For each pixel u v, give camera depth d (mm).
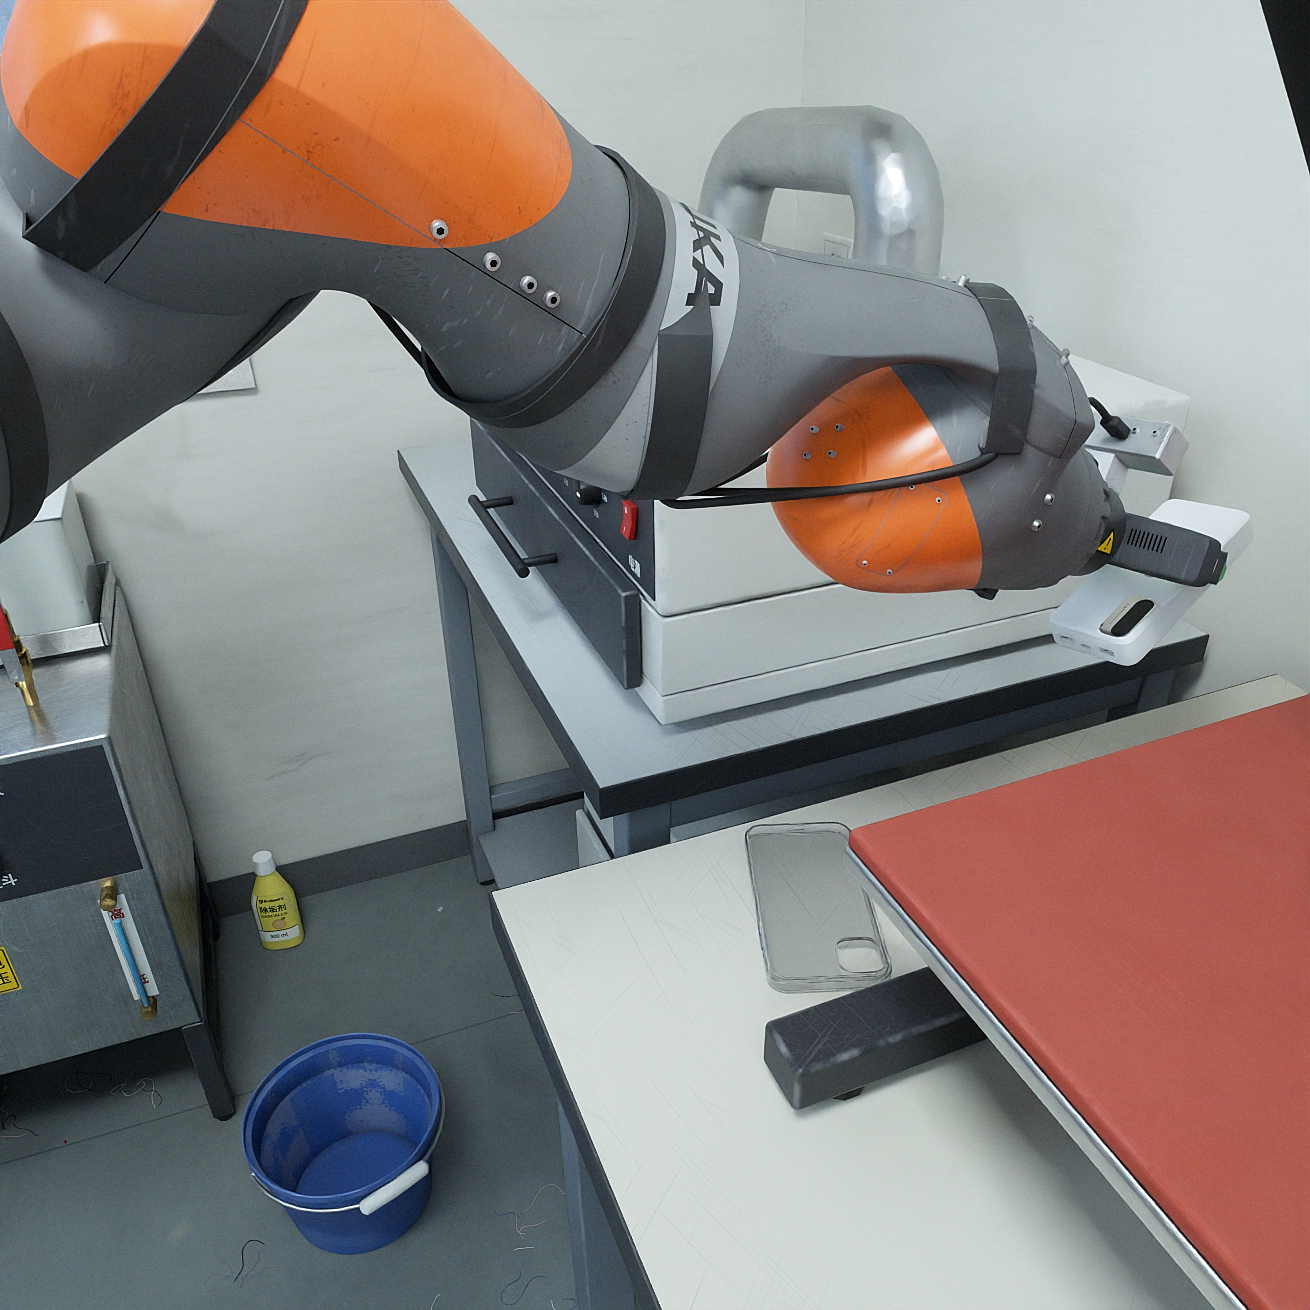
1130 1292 496
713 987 668
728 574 847
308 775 1795
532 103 398
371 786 1852
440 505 1365
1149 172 1026
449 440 1621
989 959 460
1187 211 996
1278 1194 361
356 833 1885
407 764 1859
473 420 1268
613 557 924
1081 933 472
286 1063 1390
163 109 321
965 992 463
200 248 367
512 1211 1381
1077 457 611
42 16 322
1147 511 993
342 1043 1423
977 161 1252
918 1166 558
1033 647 1032
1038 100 1141
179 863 1506
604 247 422
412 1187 1315
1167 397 945
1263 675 1023
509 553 1031
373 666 1748
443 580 1614
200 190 347
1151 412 937
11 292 359
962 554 561
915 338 496
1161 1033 423
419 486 1426
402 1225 1338
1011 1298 496
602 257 421
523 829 1872
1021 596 981
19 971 1266
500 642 1105
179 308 395
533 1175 1426
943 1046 597
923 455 535
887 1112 587
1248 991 441
